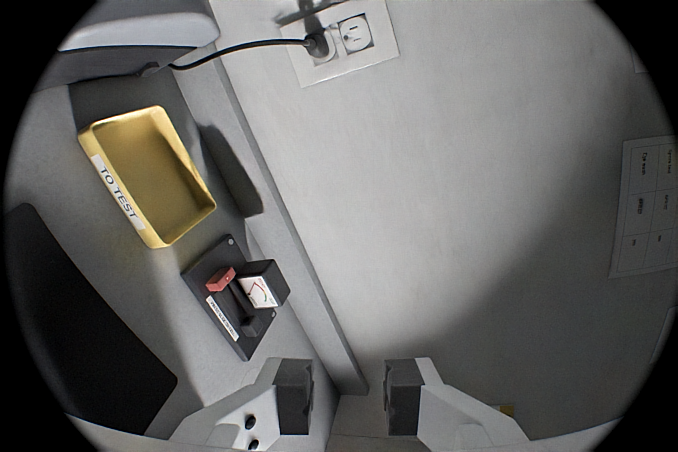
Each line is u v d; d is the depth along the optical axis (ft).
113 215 0.810
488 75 0.935
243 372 1.188
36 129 0.619
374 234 1.348
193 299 1.033
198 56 1.038
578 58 0.838
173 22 0.622
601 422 1.729
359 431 2.374
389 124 1.091
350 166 1.208
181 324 0.964
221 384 1.066
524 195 1.109
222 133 1.180
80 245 0.708
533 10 0.804
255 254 1.411
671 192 0.942
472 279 1.355
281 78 1.089
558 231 1.147
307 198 1.330
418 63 0.966
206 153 1.218
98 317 0.709
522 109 0.962
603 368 1.463
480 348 1.569
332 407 1.837
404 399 0.253
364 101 1.069
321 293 1.552
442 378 1.769
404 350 1.706
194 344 0.996
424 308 1.508
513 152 1.041
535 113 0.958
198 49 1.024
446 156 1.104
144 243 0.893
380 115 1.082
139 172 0.899
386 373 0.288
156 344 0.862
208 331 1.066
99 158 0.742
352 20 0.924
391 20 0.916
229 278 1.086
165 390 0.840
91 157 0.746
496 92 0.956
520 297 1.346
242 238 1.344
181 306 0.979
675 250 1.042
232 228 1.294
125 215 0.847
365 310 1.607
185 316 0.986
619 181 0.992
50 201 0.648
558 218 1.120
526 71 0.900
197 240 1.100
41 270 0.597
